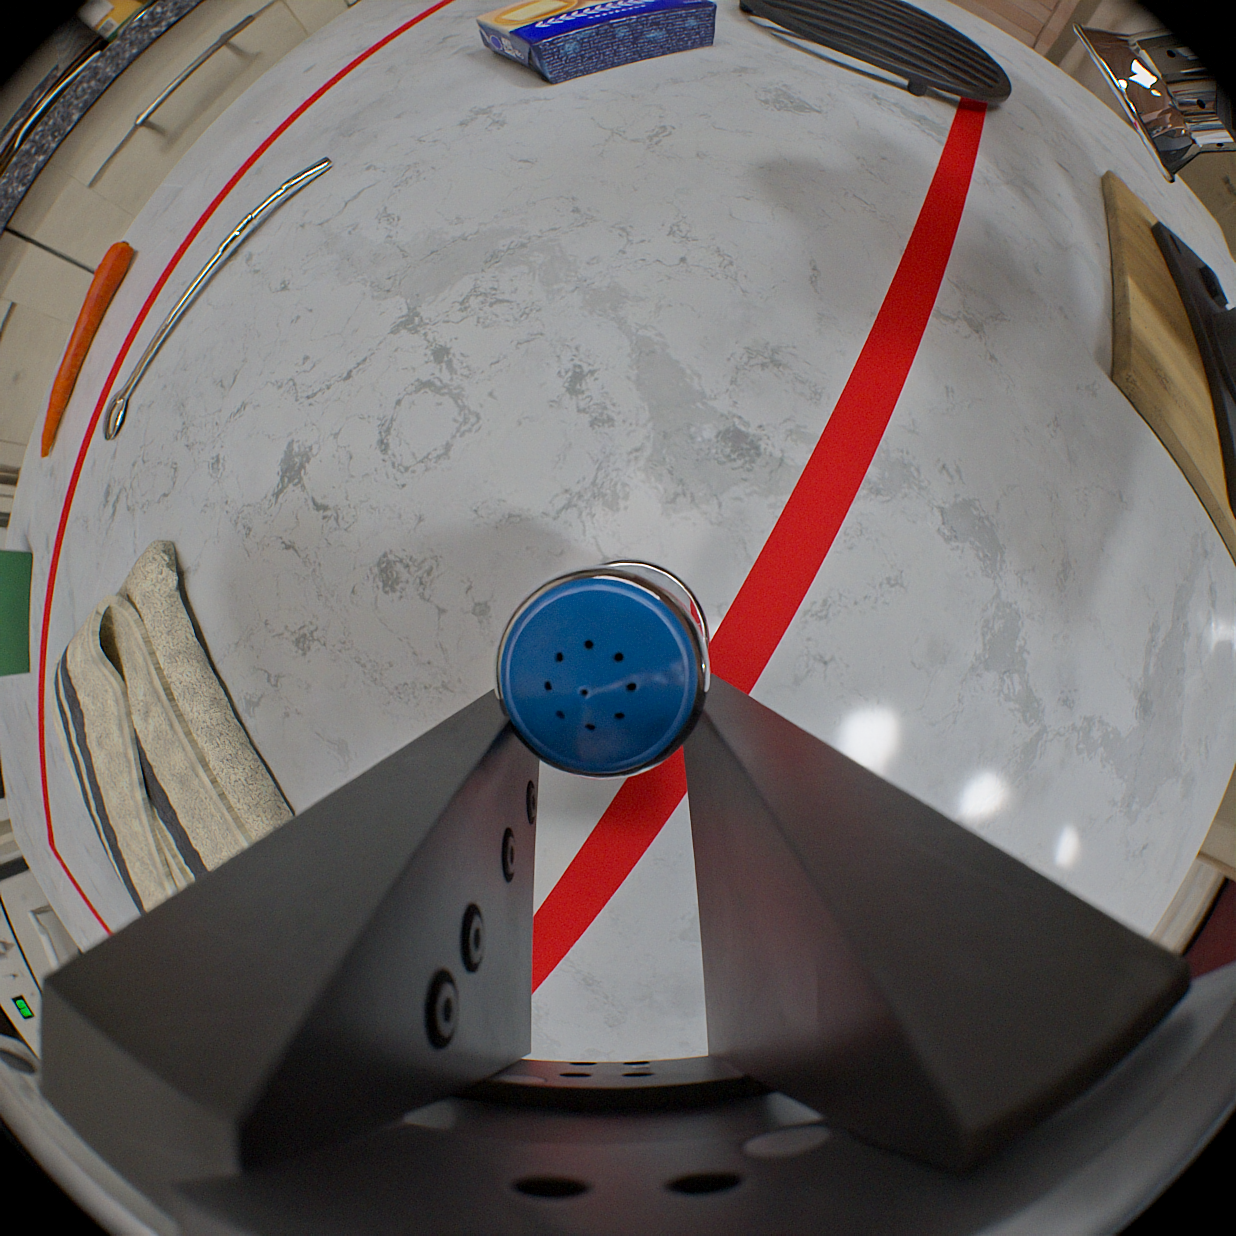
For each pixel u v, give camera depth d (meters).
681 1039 0.142
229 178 0.159
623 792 0.142
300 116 0.153
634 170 0.137
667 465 0.139
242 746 0.148
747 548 0.137
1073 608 0.125
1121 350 0.109
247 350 0.154
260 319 0.153
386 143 0.147
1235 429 0.084
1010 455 0.127
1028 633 0.128
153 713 0.140
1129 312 0.102
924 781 0.133
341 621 0.150
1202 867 0.681
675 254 0.136
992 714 0.130
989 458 0.128
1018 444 0.126
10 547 0.192
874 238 0.129
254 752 0.153
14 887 0.220
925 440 0.130
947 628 0.131
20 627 0.174
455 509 0.145
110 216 0.182
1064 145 0.106
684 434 0.138
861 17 0.104
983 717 0.130
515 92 0.140
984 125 0.115
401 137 0.146
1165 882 0.114
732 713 0.072
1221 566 0.110
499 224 0.142
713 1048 0.055
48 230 0.118
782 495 0.136
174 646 0.142
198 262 0.159
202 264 0.159
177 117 0.162
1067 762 0.126
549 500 0.142
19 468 0.229
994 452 0.128
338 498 0.149
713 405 0.137
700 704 0.072
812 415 0.134
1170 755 0.117
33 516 0.183
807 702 0.136
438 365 0.145
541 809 0.145
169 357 0.161
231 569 0.155
